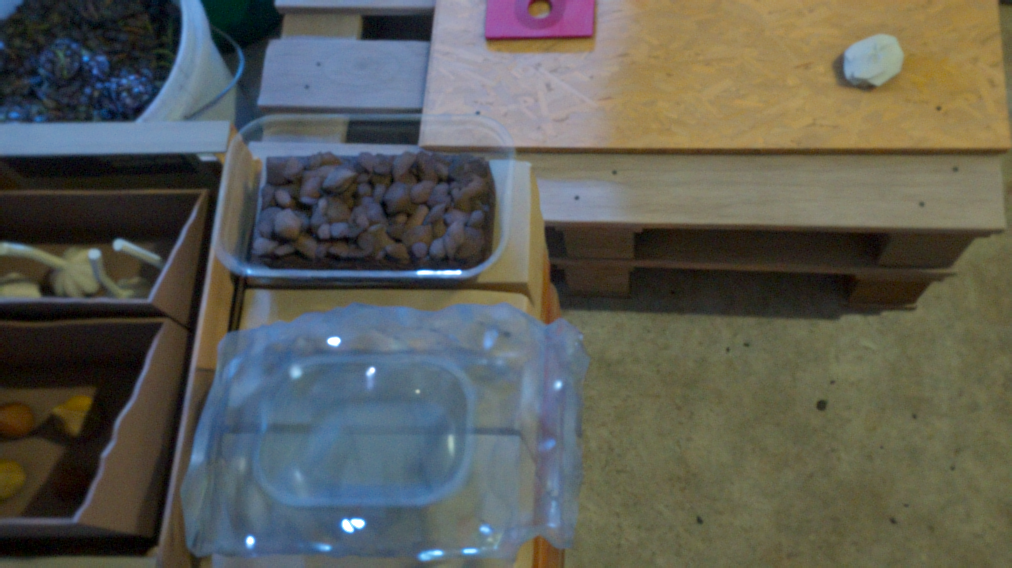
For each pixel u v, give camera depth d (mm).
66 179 912
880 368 1250
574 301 1332
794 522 1194
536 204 856
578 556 1208
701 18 1137
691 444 1242
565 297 1335
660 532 1207
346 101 1172
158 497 725
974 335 1252
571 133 1102
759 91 1093
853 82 1070
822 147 1059
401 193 756
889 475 1201
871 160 1064
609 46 1138
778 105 1084
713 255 1180
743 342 1283
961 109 1055
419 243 754
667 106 1100
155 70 1207
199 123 813
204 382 758
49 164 882
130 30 1228
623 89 1115
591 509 1227
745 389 1260
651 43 1133
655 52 1128
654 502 1221
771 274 1313
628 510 1221
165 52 1211
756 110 1085
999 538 1162
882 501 1191
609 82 1121
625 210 1077
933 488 1190
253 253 765
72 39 1233
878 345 1261
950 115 1054
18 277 886
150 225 892
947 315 1265
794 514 1197
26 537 720
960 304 1268
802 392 1250
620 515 1220
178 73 1114
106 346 809
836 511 1193
